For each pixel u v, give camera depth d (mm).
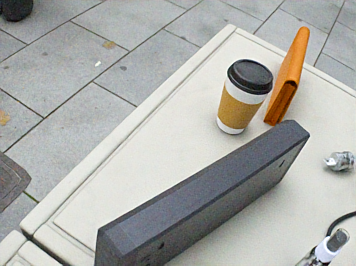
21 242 409
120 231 338
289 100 594
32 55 1732
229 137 593
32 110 1513
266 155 441
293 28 2473
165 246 379
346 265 481
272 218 510
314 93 725
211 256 453
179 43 2041
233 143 586
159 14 2200
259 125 626
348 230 522
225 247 466
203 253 454
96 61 1797
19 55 1714
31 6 1891
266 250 474
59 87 1630
